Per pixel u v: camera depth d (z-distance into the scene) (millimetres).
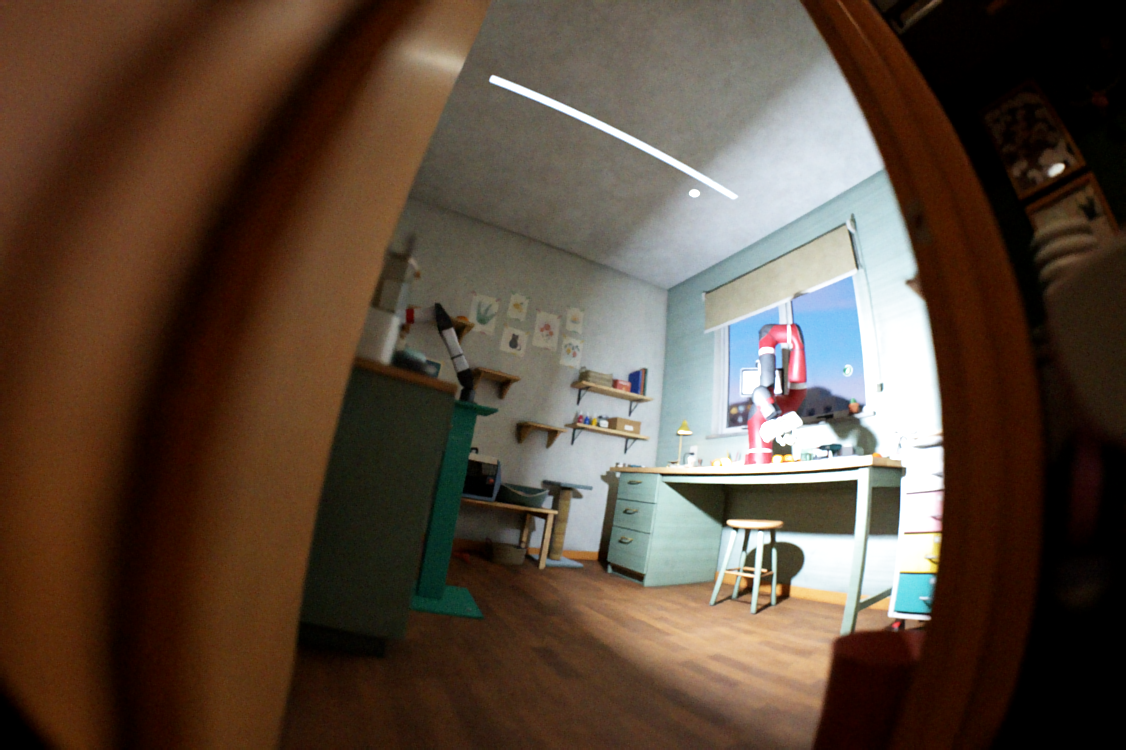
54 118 55
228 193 378
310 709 511
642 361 3660
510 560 2402
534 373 3250
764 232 2863
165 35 85
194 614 114
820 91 1678
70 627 56
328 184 208
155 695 88
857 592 1027
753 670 891
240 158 174
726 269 3293
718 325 3109
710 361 3176
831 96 1678
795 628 1229
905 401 1583
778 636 1167
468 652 995
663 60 1810
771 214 2662
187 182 115
